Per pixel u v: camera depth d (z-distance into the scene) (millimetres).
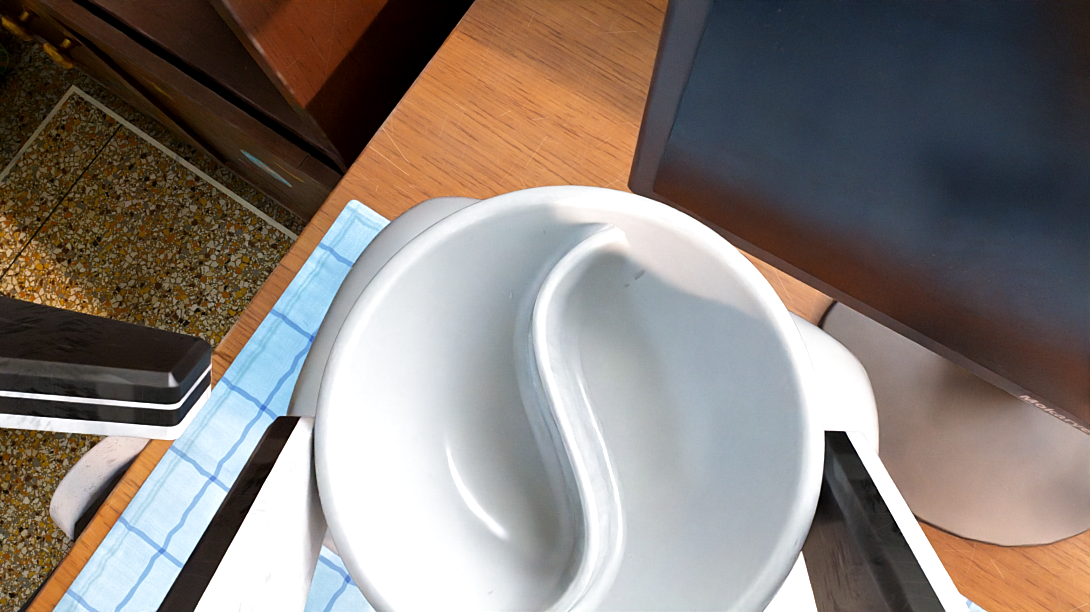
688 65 236
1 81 1321
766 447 126
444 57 474
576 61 471
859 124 215
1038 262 230
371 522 125
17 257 1259
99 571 421
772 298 124
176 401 147
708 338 136
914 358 418
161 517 426
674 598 124
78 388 142
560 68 471
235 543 103
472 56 474
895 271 288
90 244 1259
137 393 144
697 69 234
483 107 467
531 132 463
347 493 124
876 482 116
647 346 145
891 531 107
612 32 474
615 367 147
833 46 191
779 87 220
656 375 145
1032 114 175
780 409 124
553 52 473
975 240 238
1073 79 159
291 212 1186
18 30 812
